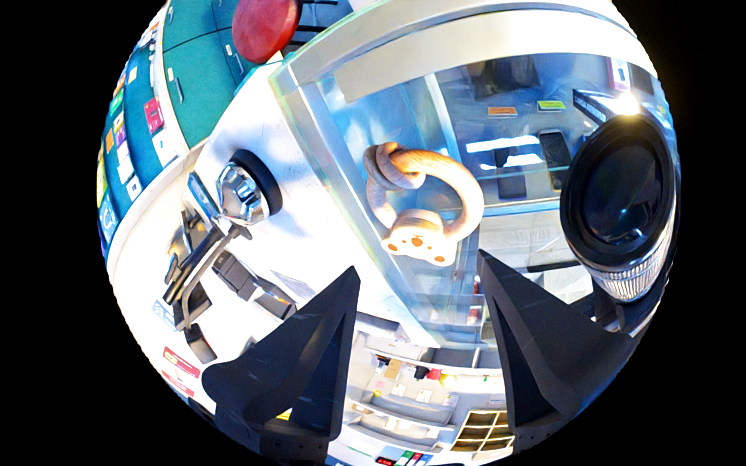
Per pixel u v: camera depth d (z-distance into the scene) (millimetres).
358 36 91
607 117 114
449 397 972
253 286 699
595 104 134
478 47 76
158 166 565
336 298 63
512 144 485
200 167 272
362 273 235
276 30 348
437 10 70
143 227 449
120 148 238
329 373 51
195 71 515
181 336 460
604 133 56
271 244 309
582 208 63
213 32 537
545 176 500
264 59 422
